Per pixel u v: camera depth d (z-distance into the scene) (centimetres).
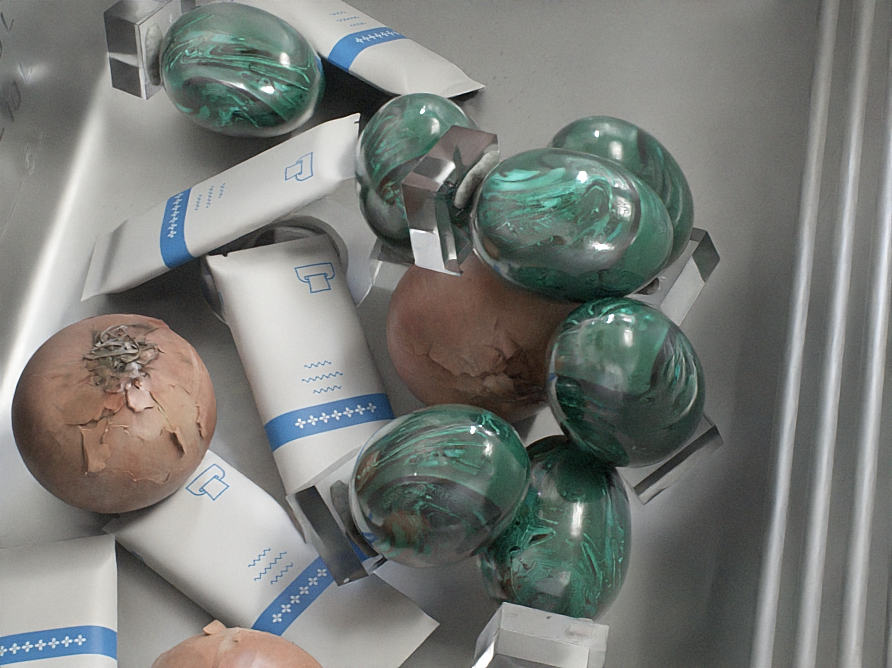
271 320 85.3
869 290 78.7
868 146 83.8
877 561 72.0
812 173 85.8
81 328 81.3
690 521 82.2
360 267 90.3
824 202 84.7
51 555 82.8
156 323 82.5
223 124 91.7
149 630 81.9
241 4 92.4
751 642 75.3
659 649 79.7
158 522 82.7
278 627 80.1
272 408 84.0
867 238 81.0
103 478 79.7
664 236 76.9
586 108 94.6
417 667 80.5
